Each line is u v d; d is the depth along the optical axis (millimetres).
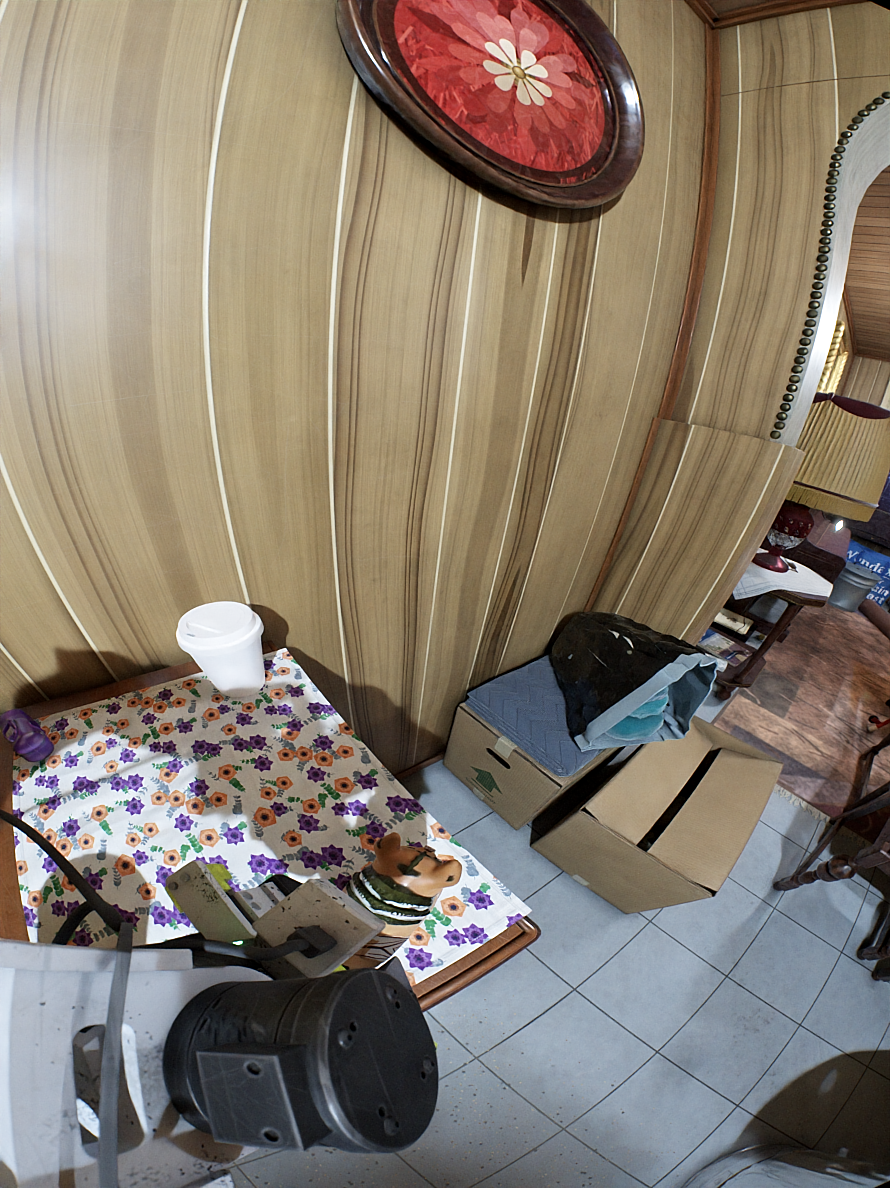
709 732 967
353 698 765
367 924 103
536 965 623
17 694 359
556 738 821
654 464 860
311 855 267
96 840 240
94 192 136
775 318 502
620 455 792
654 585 986
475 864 269
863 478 882
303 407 387
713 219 446
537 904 789
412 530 591
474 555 711
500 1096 296
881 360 1948
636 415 739
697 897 538
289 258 267
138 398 288
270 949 71
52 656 370
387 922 165
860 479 889
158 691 422
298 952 93
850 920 563
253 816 295
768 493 676
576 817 742
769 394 597
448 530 635
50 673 377
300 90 123
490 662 1012
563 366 548
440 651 840
